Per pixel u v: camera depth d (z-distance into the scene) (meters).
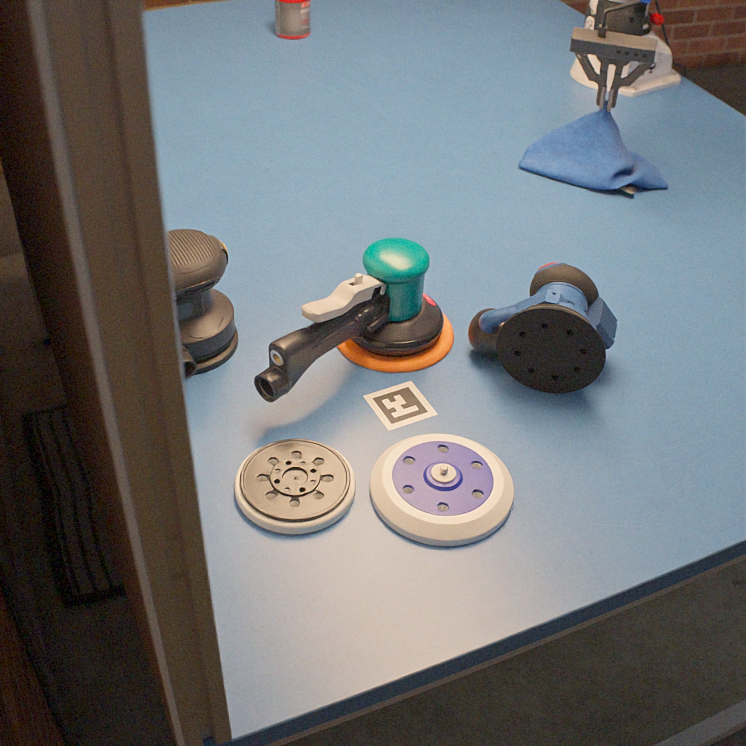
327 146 1.553
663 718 1.664
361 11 2.040
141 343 0.491
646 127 1.654
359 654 0.838
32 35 0.362
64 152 0.398
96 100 0.399
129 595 0.817
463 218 1.396
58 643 1.749
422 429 1.058
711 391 1.121
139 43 0.382
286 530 0.935
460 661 0.847
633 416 1.084
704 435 1.063
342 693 0.808
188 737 0.740
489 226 1.382
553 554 0.929
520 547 0.935
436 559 0.922
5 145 1.032
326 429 1.053
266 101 1.678
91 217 0.423
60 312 0.683
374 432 1.052
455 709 1.675
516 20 2.034
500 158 1.542
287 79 1.753
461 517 0.937
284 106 1.664
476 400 1.097
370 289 1.072
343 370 1.130
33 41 0.364
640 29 1.378
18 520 1.908
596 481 1.005
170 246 1.060
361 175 1.483
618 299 1.256
